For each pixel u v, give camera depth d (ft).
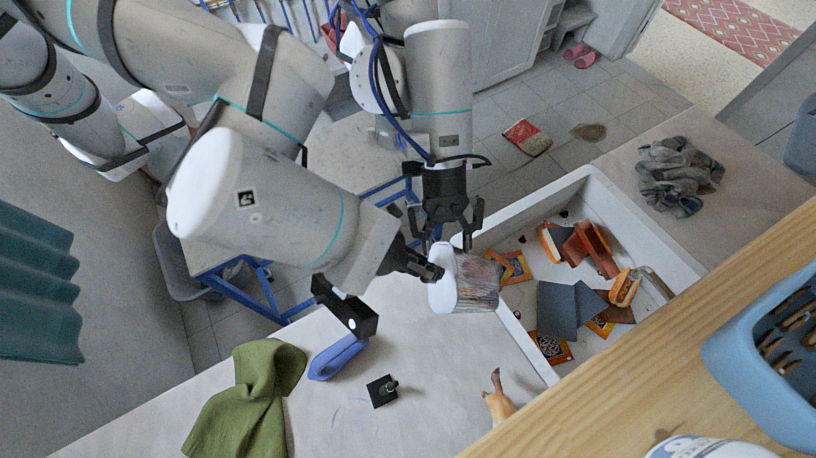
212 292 5.850
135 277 5.084
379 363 2.624
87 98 1.807
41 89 1.577
